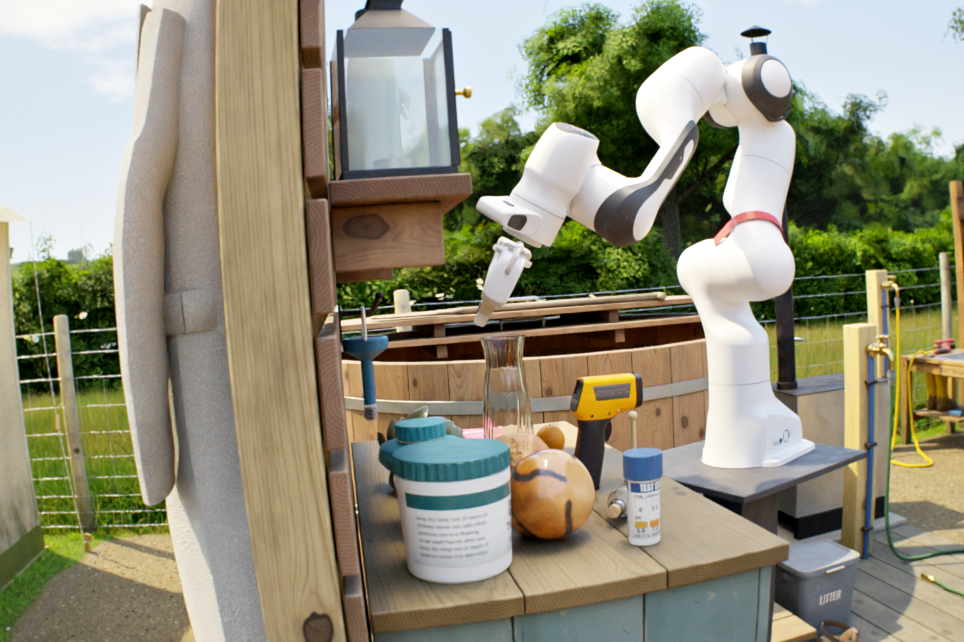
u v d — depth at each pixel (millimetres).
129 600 2789
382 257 717
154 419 679
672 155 1167
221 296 727
